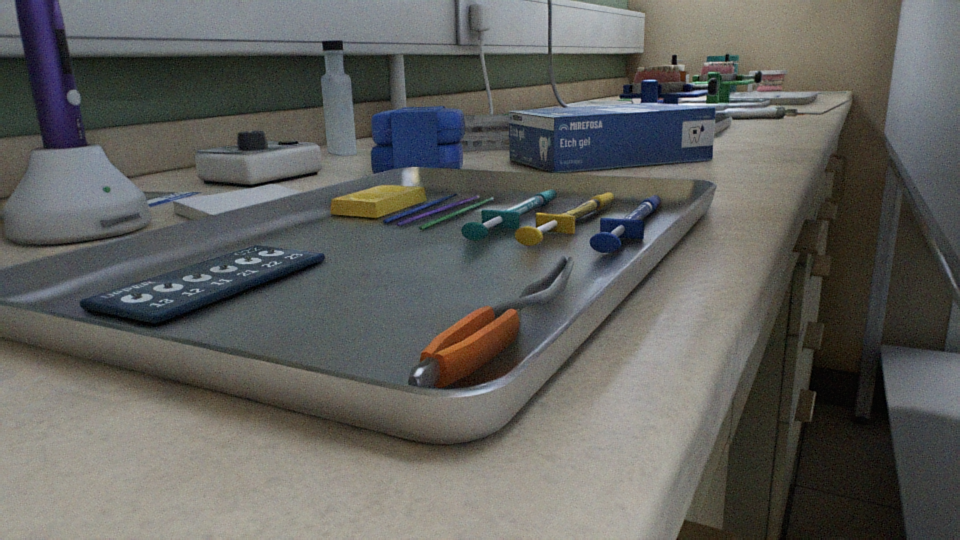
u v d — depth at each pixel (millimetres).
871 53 1789
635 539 151
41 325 243
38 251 407
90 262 327
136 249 348
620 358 233
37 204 413
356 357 234
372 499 161
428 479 168
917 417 1514
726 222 420
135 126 691
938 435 1441
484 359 219
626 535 150
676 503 186
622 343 246
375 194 477
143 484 170
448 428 174
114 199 432
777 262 378
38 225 412
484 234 374
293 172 637
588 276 313
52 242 416
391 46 963
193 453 184
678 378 217
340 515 156
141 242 351
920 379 1689
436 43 1061
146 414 206
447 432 174
